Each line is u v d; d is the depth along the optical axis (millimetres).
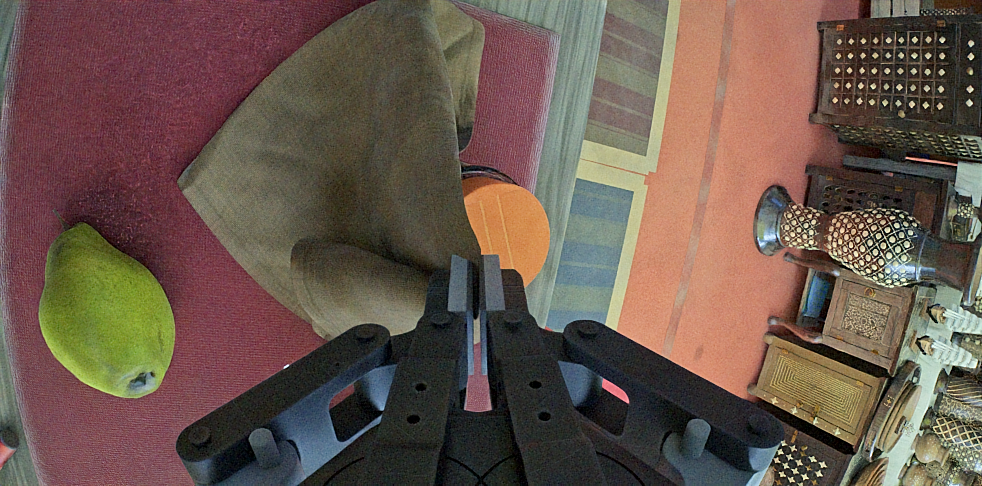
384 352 114
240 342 238
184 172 203
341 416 116
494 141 281
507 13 270
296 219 238
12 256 169
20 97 158
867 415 1326
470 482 78
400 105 188
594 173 1248
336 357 108
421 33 200
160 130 199
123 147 191
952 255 991
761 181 1592
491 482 79
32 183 170
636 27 1220
